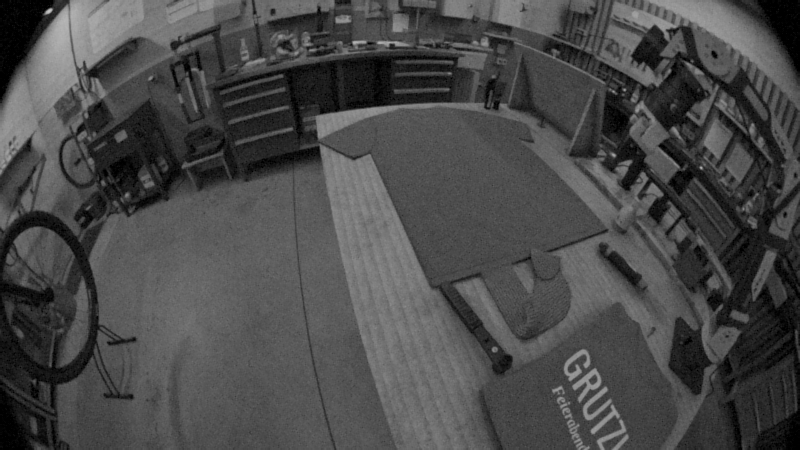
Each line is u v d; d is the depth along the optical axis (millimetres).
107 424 573
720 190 852
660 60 165
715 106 844
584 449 228
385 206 531
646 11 992
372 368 334
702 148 1137
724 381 798
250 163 2091
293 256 1481
